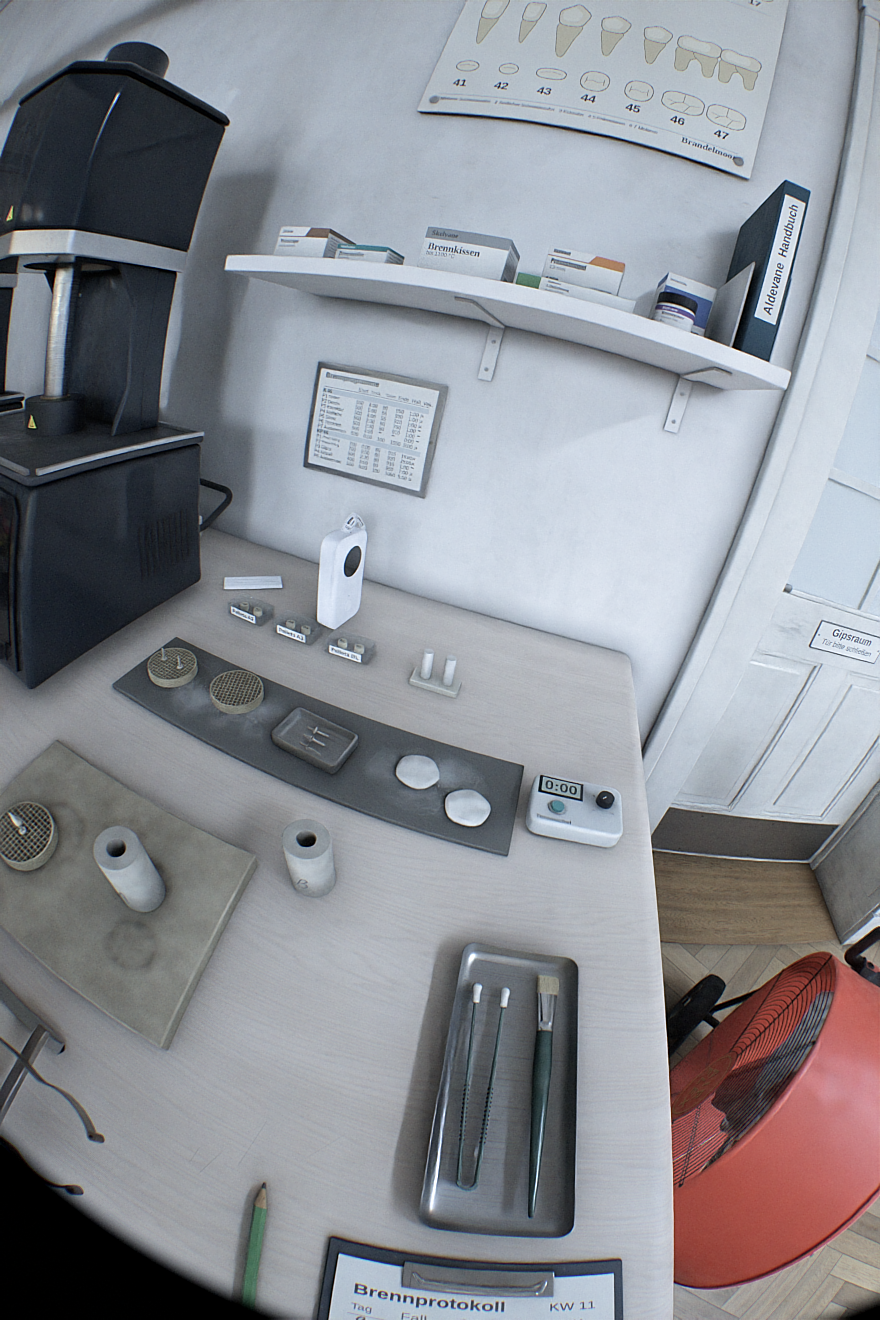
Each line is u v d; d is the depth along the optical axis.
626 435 0.640
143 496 0.404
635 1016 0.237
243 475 0.693
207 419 0.661
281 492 0.700
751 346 0.421
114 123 0.183
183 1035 0.126
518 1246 0.066
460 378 0.626
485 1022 0.215
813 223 0.506
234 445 0.675
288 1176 0.074
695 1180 0.202
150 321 0.386
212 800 0.298
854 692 1.176
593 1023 0.228
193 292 0.581
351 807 0.350
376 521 0.707
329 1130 0.113
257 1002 0.173
